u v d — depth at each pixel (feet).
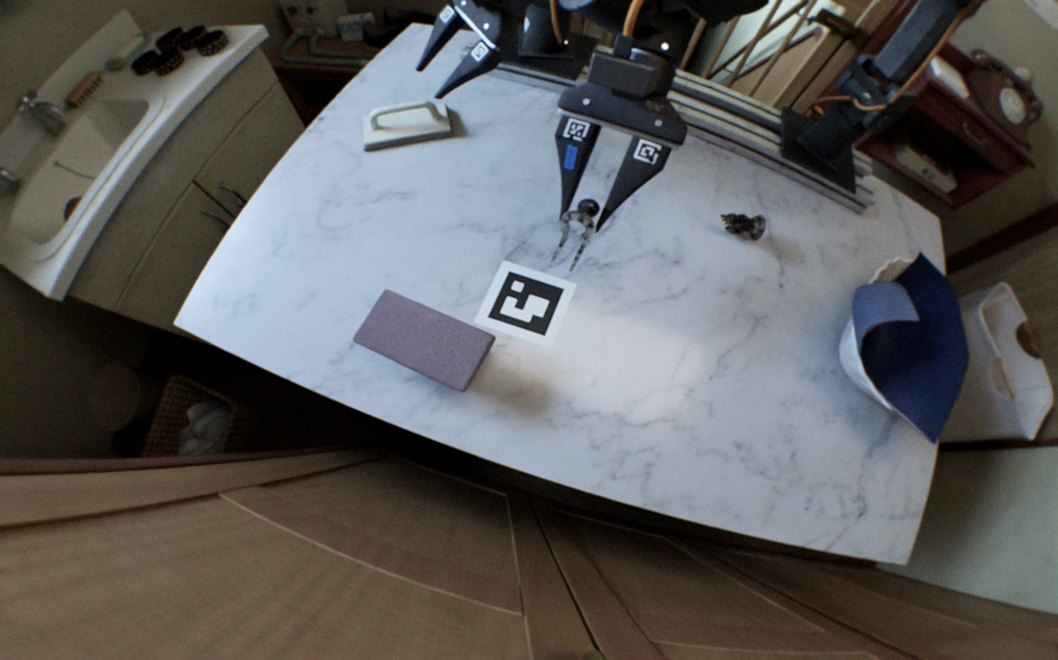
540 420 1.402
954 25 0.609
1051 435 1.841
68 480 0.588
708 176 1.705
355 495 1.640
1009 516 1.886
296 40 3.342
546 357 1.461
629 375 1.452
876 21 1.840
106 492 0.649
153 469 0.928
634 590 1.420
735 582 1.853
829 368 1.482
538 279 1.537
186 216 2.173
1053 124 1.402
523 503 2.843
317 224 1.577
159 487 0.828
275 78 2.292
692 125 1.725
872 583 2.270
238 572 0.667
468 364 1.277
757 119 1.719
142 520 0.654
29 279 1.346
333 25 3.144
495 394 1.421
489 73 1.815
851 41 2.137
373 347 1.281
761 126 1.759
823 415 1.428
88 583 0.377
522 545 1.681
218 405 3.401
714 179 1.702
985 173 1.988
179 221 2.132
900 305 1.123
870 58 1.077
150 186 1.798
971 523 2.266
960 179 2.291
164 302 2.257
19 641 0.188
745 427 1.411
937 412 1.162
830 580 2.251
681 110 1.651
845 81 1.237
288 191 1.620
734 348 1.491
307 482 1.542
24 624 0.217
